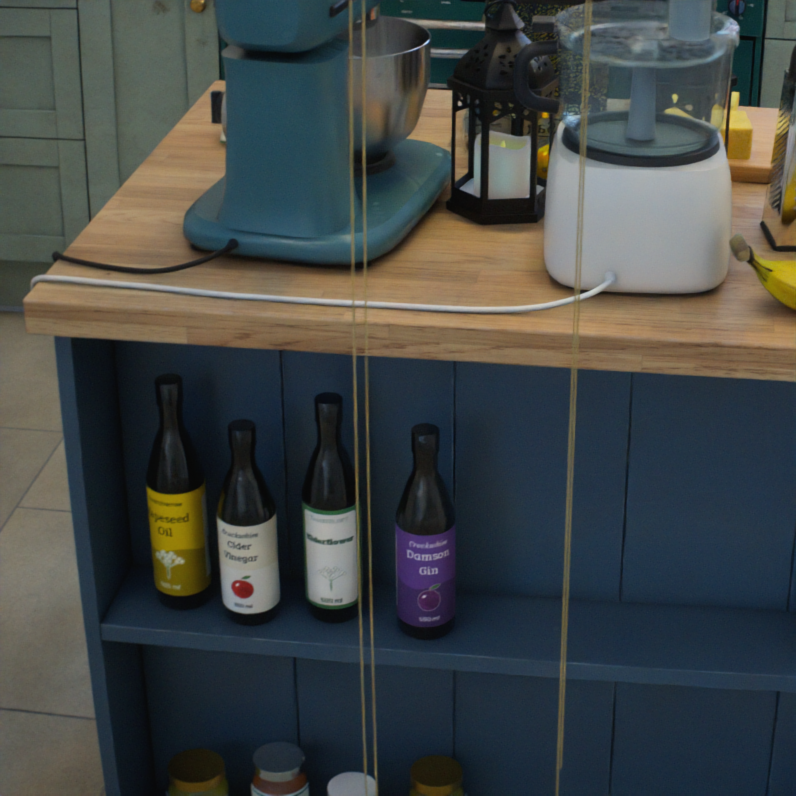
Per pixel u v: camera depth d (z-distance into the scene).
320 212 1.873
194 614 2.014
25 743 2.558
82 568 1.954
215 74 3.654
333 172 1.877
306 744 2.196
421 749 2.188
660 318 1.808
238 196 1.880
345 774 2.146
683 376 1.959
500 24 1.976
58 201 3.798
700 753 2.165
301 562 2.087
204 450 2.034
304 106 1.828
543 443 2.003
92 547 1.948
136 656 2.141
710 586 2.066
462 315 1.796
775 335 1.781
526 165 2.046
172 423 1.940
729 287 1.889
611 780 2.190
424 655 1.971
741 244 1.803
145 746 2.193
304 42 1.785
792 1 3.531
